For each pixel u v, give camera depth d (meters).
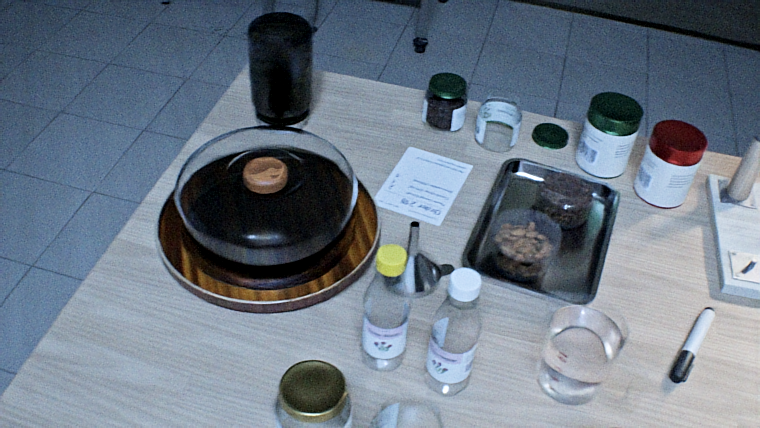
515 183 1.170
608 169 1.180
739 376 0.927
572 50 3.144
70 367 0.883
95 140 2.545
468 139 1.247
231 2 3.282
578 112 2.819
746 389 0.913
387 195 1.135
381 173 1.172
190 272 0.975
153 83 2.805
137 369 0.888
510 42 3.159
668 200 1.138
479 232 1.063
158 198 1.104
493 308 0.989
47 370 0.878
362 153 1.205
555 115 2.798
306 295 0.940
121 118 2.640
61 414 0.837
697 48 3.234
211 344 0.922
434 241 1.072
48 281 2.083
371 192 1.086
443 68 2.981
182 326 0.939
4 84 2.759
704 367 0.935
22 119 2.609
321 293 0.947
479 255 1.054
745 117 2.870
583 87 2.945
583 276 1.036
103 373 0.881
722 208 1.131
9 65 2.853
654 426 0.870
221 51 2.987
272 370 0.900
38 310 2.007
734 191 1.139
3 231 2.212
